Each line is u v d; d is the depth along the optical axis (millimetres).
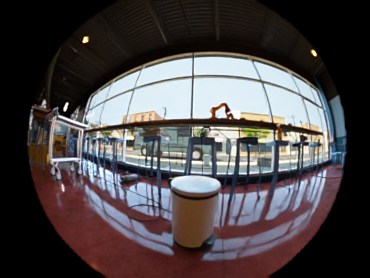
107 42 1145
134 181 1356
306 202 268
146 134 1134
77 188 515
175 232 360
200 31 1478
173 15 850
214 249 278
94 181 897
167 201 898
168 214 662
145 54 2366
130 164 1907
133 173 1807
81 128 1019
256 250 167
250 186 1240
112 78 2649
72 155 1850
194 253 260
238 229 418
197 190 353
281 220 307
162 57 2119
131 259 138
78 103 3997
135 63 2398
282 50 939
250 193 993
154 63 2331
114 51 1734
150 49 2187
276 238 171
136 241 289
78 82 2238
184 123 1392
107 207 516
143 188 1154
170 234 420
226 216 614
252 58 1616
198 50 1891
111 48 1505
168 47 2167
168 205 817
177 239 342
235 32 1224
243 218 534
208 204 342
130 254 171
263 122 1101
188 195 344
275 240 160
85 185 677
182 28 1391
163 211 691
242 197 927
